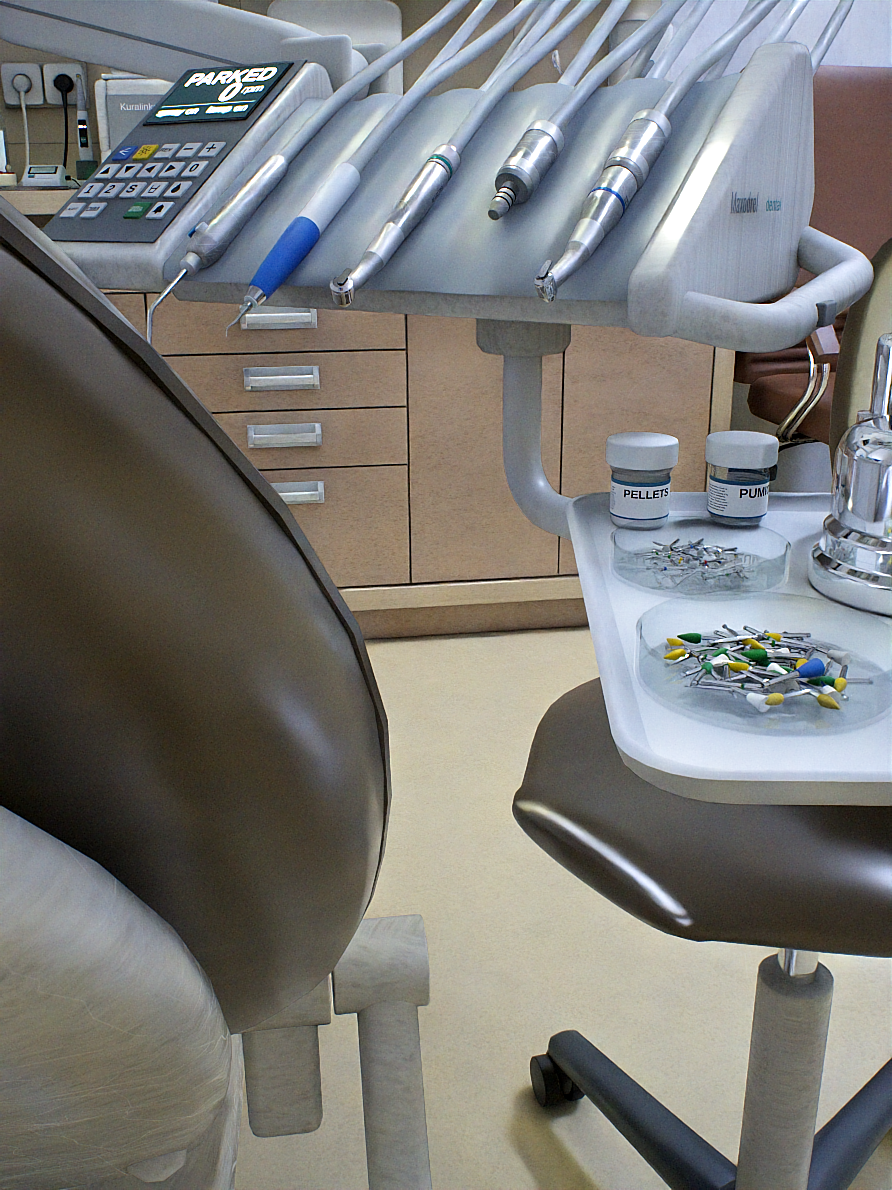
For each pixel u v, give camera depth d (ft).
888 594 1.484
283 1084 1.996
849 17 8.747
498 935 4.786
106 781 0.760
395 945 1.967
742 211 1.936
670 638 1.363
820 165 8.226
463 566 7.781
